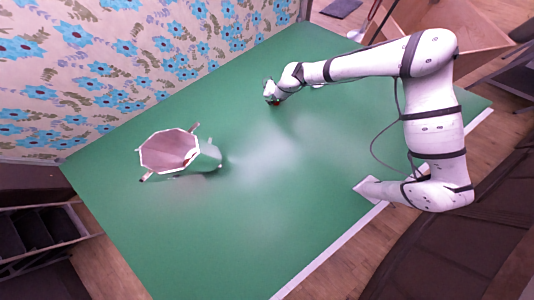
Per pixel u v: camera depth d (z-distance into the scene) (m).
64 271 1.335
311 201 0.683
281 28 1.027
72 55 0.554
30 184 1.280
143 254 0.660
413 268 1.048
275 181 0.721
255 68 0.948
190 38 0.743
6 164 1.284
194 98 0.907
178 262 0.642
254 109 0.855
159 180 0.561
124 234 0.691
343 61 0.361
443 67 0.305
